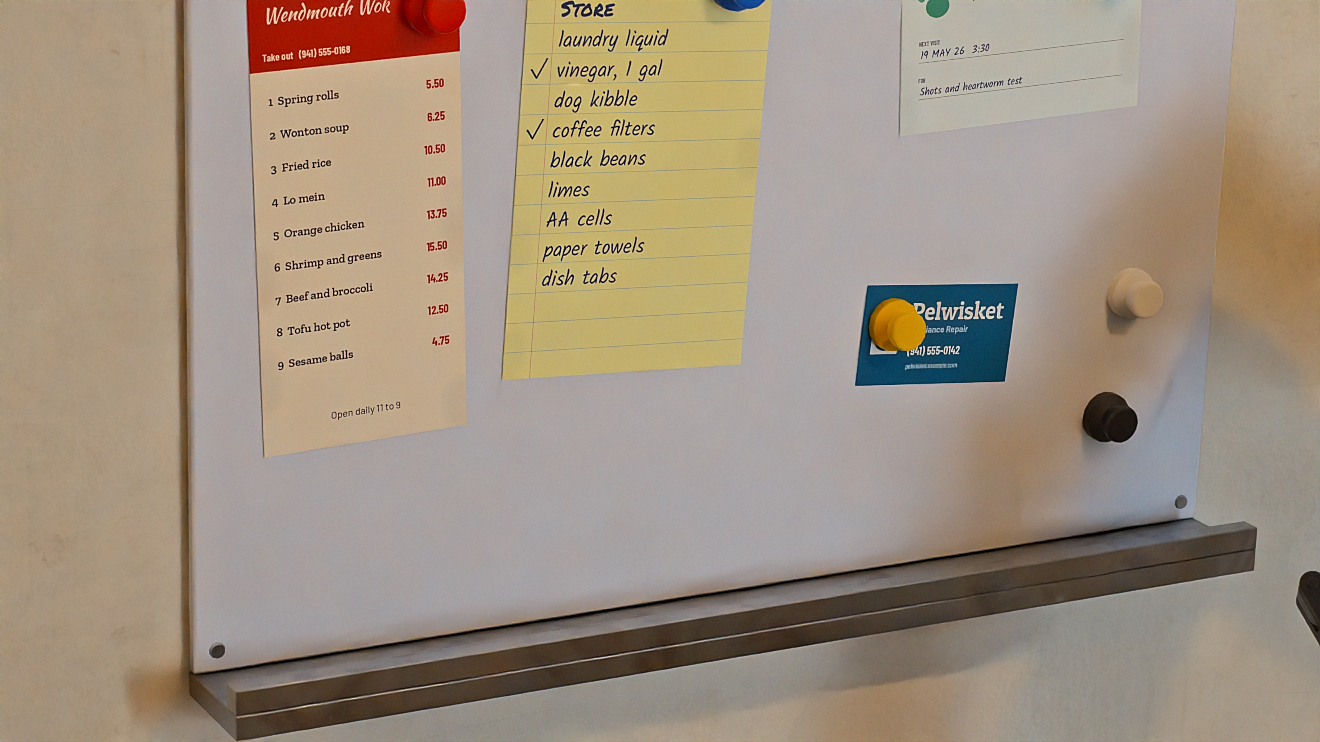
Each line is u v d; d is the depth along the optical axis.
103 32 1.426
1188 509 1.773
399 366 1.527
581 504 1.594
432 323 1.529
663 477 1.611
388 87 1.487
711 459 1.622
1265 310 1.771
